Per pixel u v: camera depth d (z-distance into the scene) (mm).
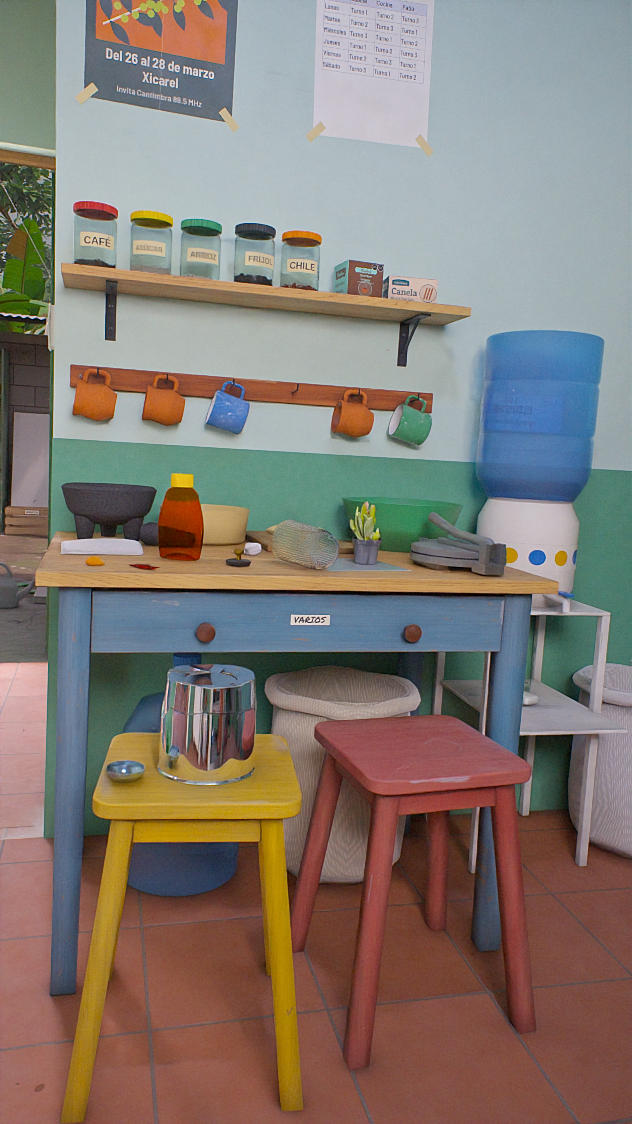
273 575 1419
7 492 8754
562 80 2085
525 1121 1246
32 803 2206
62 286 1869
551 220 2126
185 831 1221
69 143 1836
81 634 1383
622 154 2148
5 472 8528
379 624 1515
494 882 1640
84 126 1839
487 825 1627
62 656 1380
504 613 1574
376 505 1830
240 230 1831
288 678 2010
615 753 2052
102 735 2020
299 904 1591
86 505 1723
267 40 1907
